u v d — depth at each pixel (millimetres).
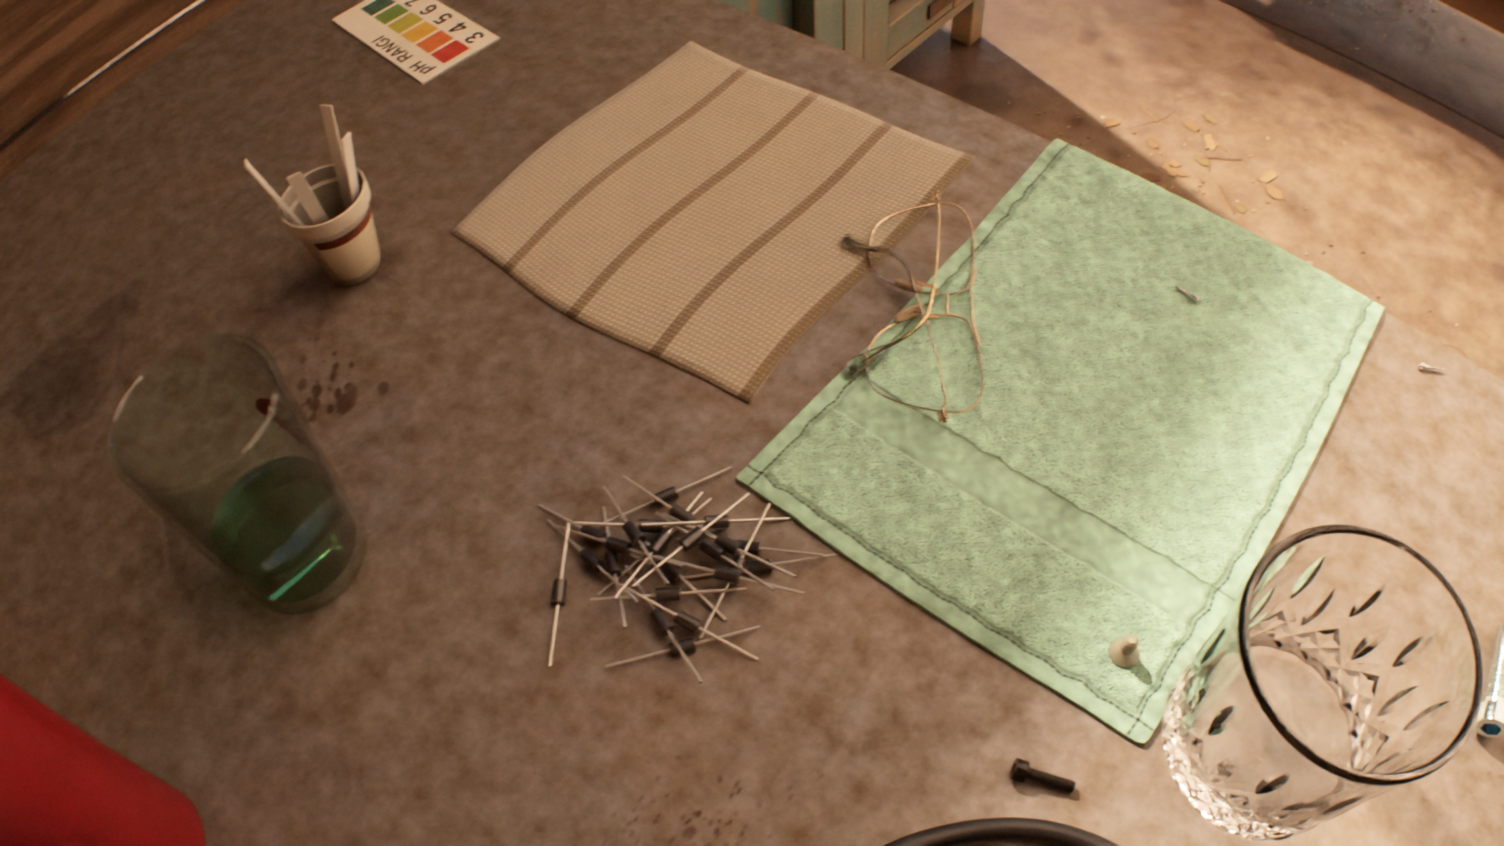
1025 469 424
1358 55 1883
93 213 565
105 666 392
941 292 482
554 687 383
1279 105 1786
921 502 418
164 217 555
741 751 366
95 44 1036
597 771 364
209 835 351
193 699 384
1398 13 1981
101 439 462
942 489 421
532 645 393
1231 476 417
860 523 414
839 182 530
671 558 405
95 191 577
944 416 428
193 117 611
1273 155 1704
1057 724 365
